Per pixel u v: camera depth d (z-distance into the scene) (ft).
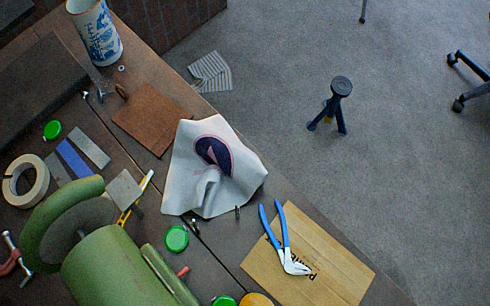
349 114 5.912
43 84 2.506
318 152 5.561
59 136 2.407
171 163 2.327
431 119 5.921
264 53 6.500
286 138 5.666
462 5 7.587
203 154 2.273
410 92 6.186
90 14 2.238
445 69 6.509
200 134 2.170
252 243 2.099
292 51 6.543
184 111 2.500
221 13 6.992
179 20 6.175
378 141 5.680
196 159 2.329
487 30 7.228
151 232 2.111
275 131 5.722
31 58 2.634
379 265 4.743
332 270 2.013
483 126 5.898
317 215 2.186
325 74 6.305
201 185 2.056
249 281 1.995
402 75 6.369
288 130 5.736
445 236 4.930
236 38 6.666
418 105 6.054
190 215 2.171
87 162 2.317
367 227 5.003
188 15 6.283
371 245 4.878
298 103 5.989
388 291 1.967
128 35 2.875
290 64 6.390
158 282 1.448
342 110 5.946
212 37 6.668
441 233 4.953
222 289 1.968
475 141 5.736
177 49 6.512
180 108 2.512
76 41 2.849
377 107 5.999
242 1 7.180
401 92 6.176
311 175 5.374
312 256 2.051
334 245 2.083
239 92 6.068
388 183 5.332
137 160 2.336
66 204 1.378
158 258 1.857
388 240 4.911
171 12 5.866
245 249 2.081
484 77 5.944
